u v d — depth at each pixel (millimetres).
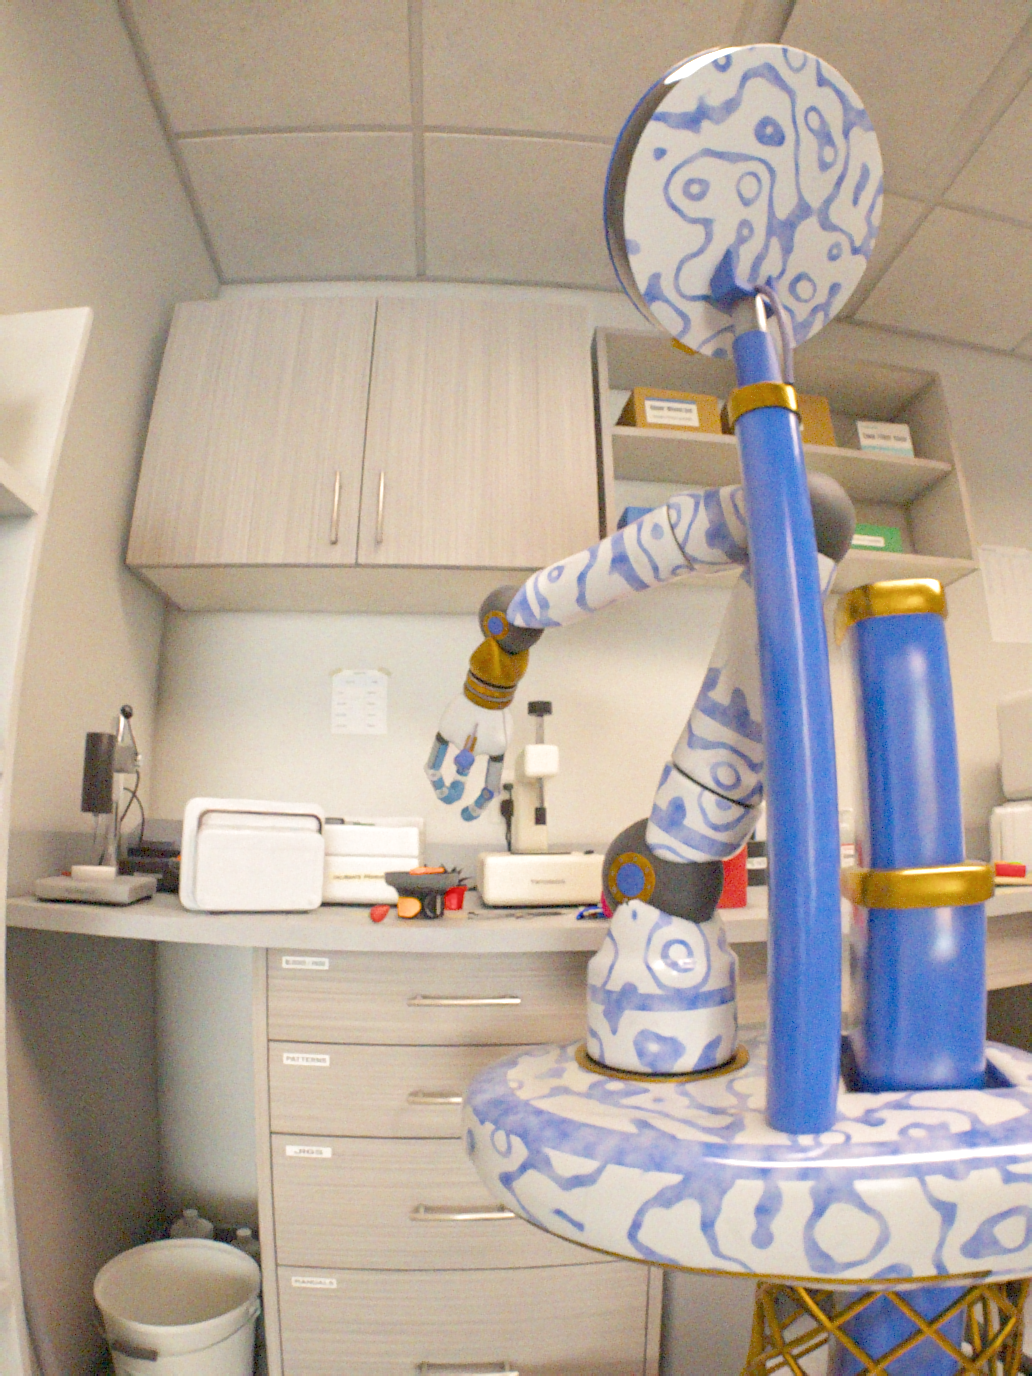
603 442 1512
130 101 1123
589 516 1399
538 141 1387
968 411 1909
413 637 1645
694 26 1095
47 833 1041
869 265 1690
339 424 1400
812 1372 985
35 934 985
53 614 1100
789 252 580
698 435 1549
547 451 1420
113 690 1341
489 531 1377
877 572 1589
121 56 1052
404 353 1444
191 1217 1201
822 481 580
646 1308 849
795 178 536
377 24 1101
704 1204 407
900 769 553
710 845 603
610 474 1498
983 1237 354
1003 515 1846
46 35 821
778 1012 458
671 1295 969
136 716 1455
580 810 1596
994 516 1842
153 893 1180
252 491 1360
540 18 1096
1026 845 1260
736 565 657
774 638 505
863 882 547
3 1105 561
